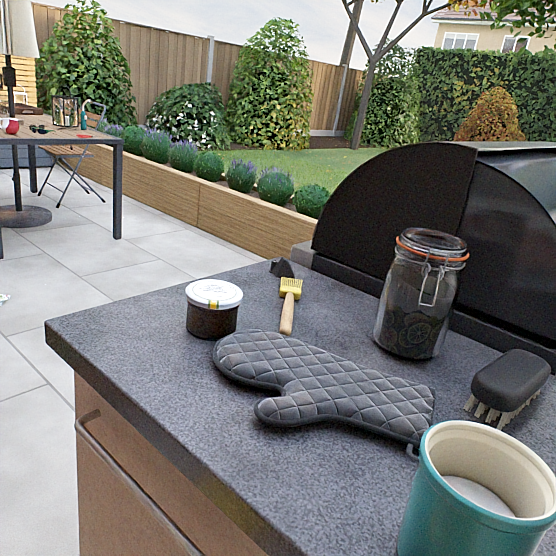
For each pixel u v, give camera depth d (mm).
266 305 828
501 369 622
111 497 699
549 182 843
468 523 336
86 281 2856
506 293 783
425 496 366
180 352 656
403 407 562
